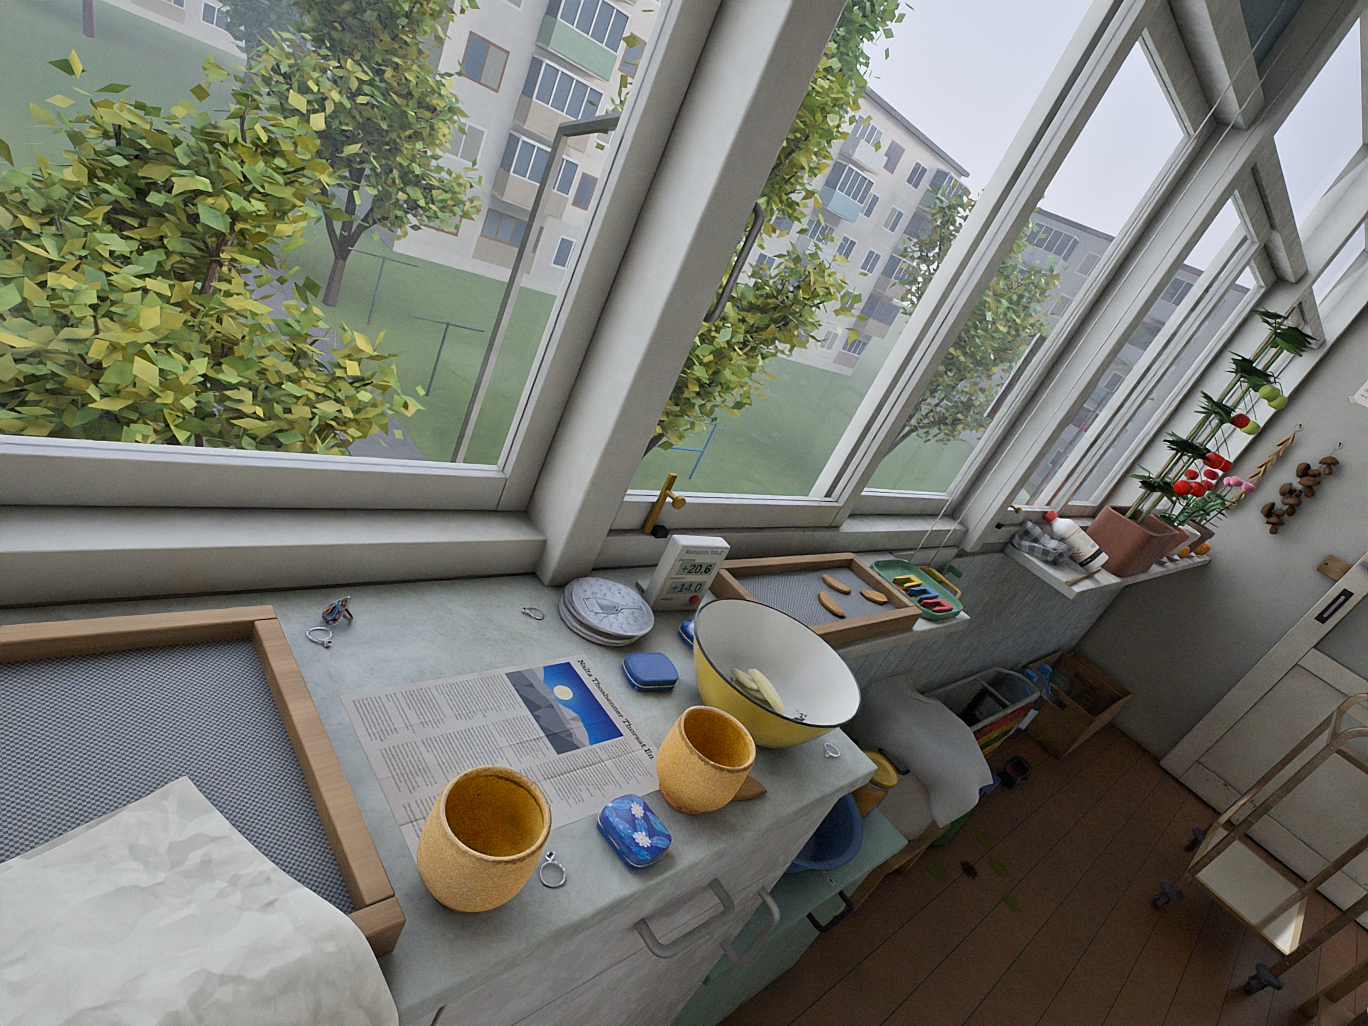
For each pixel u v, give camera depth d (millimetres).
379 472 716
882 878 1854
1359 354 3064
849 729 2089
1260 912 2409
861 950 1805
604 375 765
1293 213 1818
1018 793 2750
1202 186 1406
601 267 732
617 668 776
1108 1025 1950
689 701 782
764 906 1186
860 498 1402
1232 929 2596
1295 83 1309
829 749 818
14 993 329
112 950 361
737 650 856
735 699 698
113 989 341
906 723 1848
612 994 743
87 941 360
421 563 746
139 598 584
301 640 619
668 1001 941
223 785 468
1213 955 2417
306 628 633
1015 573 2193
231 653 557
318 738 507
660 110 670
